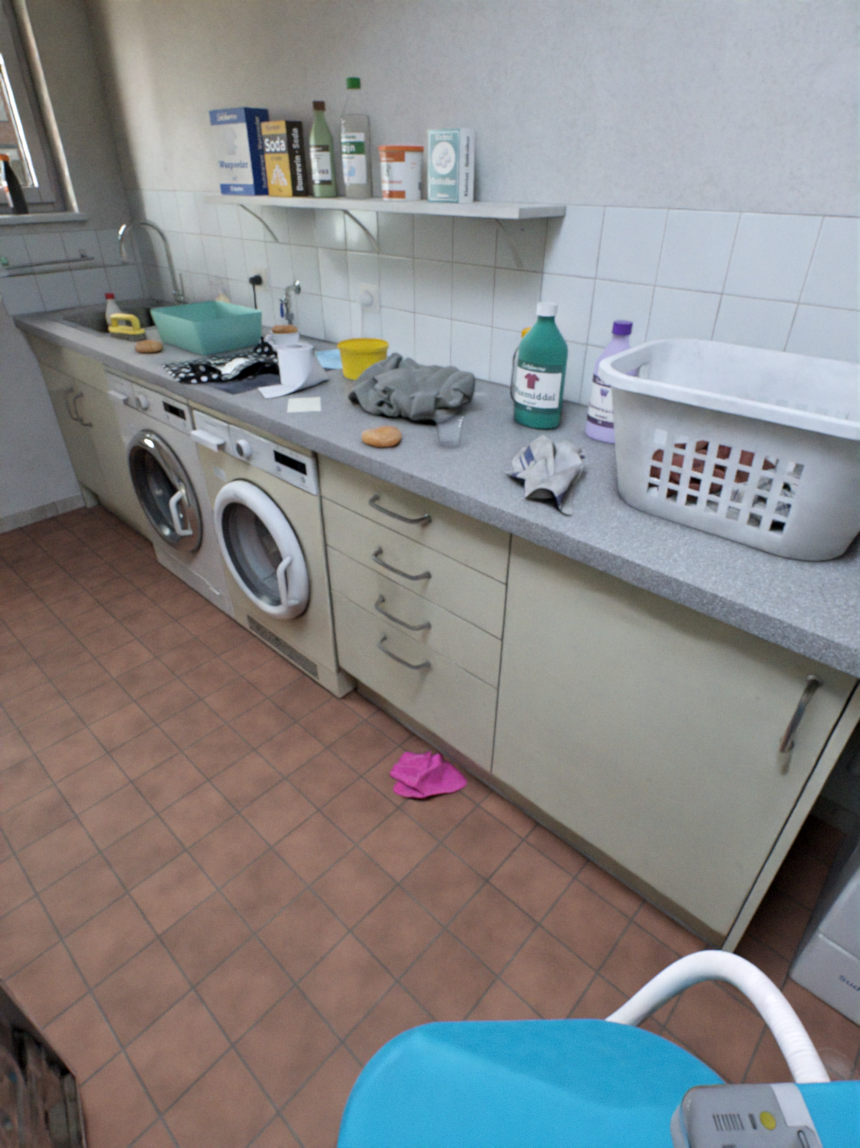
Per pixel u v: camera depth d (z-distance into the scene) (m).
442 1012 1.243
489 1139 0.623
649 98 1.237
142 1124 1.090
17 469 2.845
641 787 1.212
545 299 1.566
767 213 1.176
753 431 0.900
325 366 1.921
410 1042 0.737
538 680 1.294
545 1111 0.617
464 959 1.328
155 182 2.563
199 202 2.401
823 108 1.064
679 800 1.157
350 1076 1.152
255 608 2.128
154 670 2.095
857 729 1.462
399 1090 0.701
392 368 1.687
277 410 1.574
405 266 1.832
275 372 1.832
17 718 1.908
